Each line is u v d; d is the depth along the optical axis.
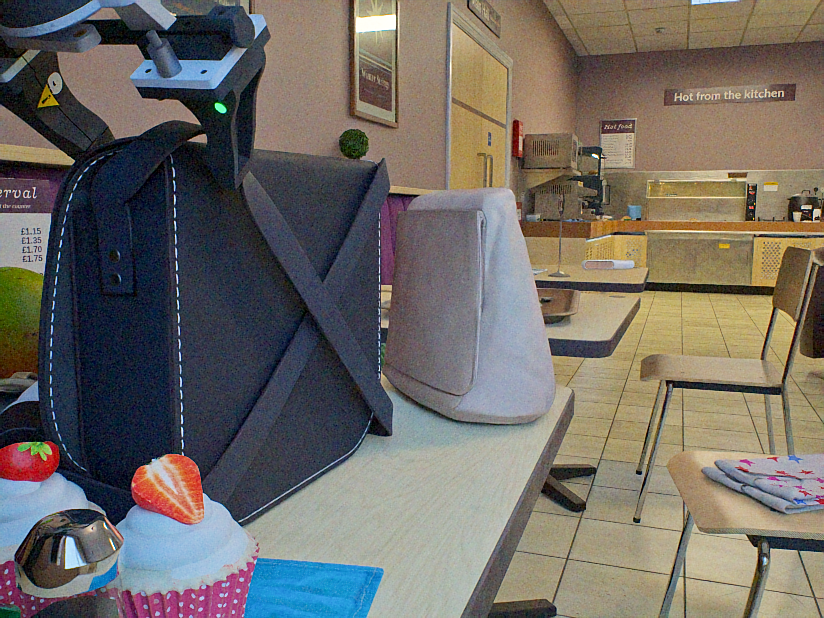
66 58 1.766
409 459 0.570
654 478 2.679
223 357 0.413
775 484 1.264
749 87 9.217
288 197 0.466
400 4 3.772
